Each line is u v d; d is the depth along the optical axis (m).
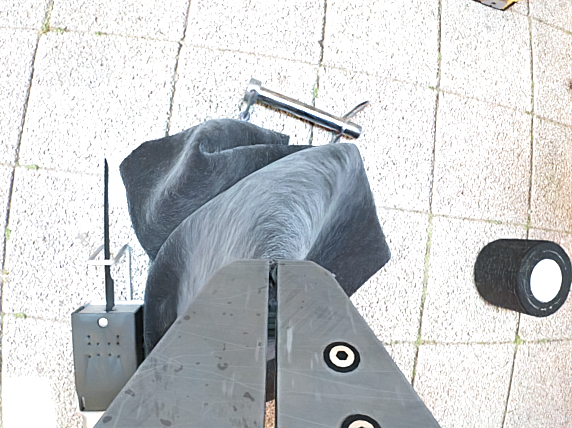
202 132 0.212
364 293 0.265
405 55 0.275
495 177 0.287
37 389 0.224
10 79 0.225
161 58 0.244
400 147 0.272
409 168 0.273
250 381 0.073
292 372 0.075
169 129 0.244
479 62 0.288
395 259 0.270
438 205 0.277
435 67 0.280
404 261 0.271
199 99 0.248
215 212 0.194
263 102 0.244
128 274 0.232
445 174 0.279
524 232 0.291
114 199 0.236
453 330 0.277
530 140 0.295
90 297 0.232
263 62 0.256
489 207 0.285
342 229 0.252
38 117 0.228
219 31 0.251
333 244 0.252
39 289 0.226
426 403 0.272
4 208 0.223
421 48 0.278
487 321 0.283
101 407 0.195
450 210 0.279
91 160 0.234
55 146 0.230
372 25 0.271
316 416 0.067
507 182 0.289
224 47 0.251
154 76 0.243
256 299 0.093
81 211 0.233
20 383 0.222
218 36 0.251
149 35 0.242
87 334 0.196
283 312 0.089
